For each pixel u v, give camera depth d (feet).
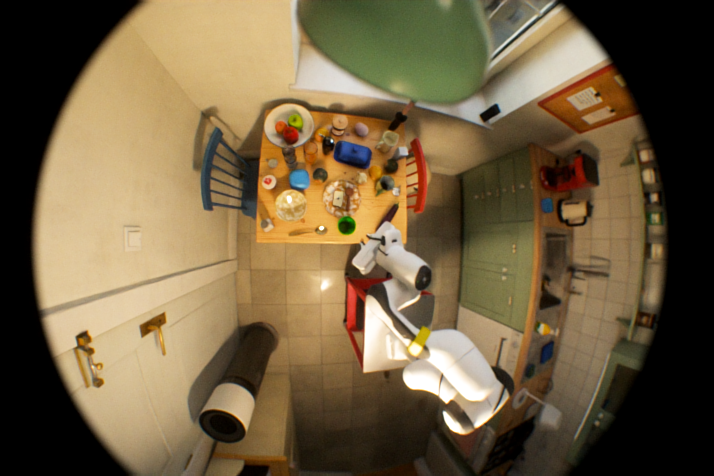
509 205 4.340
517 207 4.106
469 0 0.420
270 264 5.333
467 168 5.665
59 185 0.772
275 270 5.363
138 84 1.372
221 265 4.124
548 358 3.755
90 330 1.007
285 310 5.436
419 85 0.626
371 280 5.187
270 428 3.396
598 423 1.886
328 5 0.481
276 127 2.828
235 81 2.293
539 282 3.549
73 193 0.917
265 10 1.309
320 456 5.734
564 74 1.605
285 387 4.830
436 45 0.511
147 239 1.949
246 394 2.798
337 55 0.593
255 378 3.317
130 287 1.636
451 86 0.637
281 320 5.420
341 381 5.799
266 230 2.836
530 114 2.578
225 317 4.355
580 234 3.676
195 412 2.482
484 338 4.929
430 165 5.676
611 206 2.843
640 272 1.959
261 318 5.311
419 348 1.504
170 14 1.038
